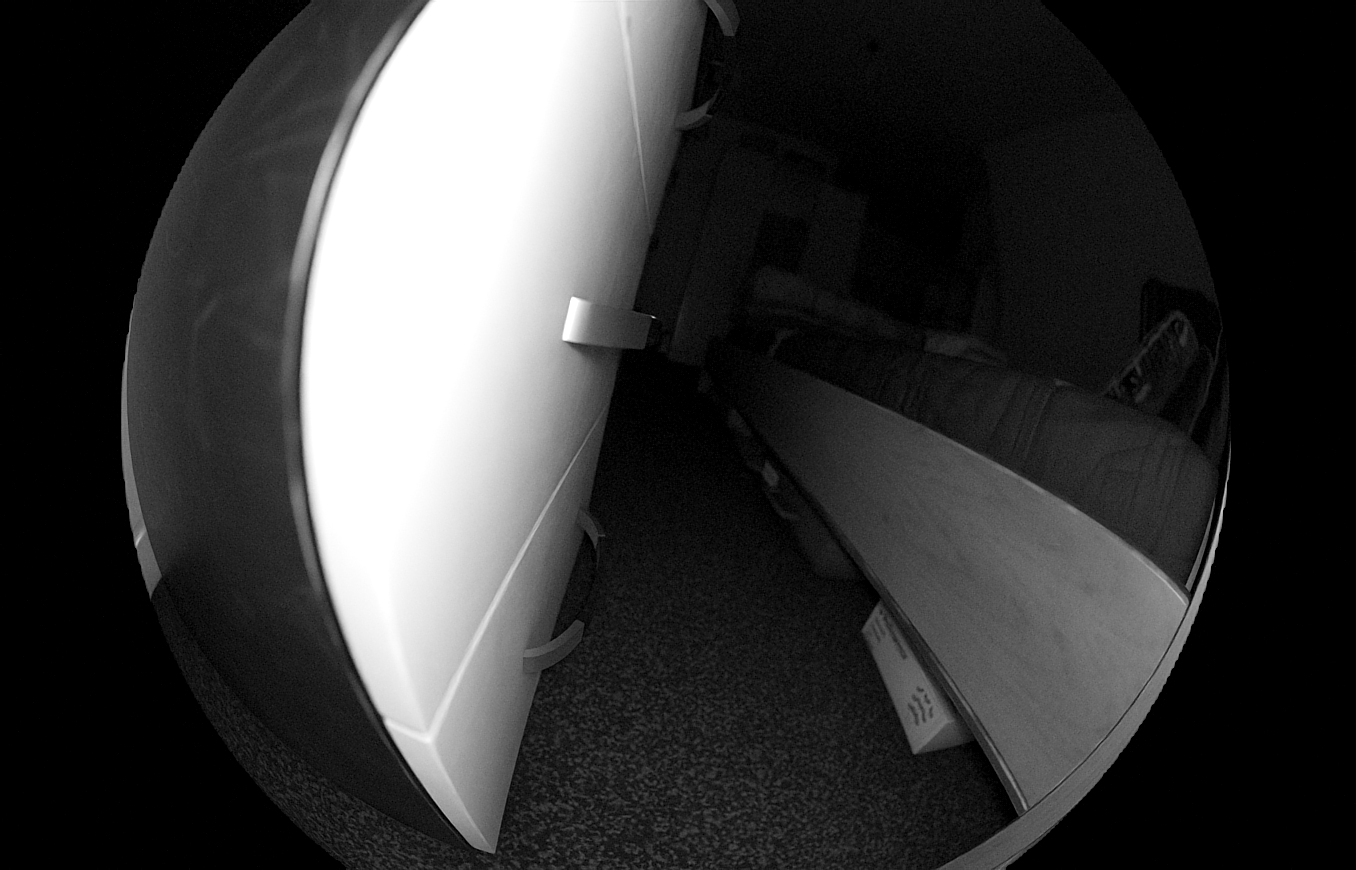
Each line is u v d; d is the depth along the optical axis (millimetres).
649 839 166
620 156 141
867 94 2173
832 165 3455
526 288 91
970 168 2467
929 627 252
